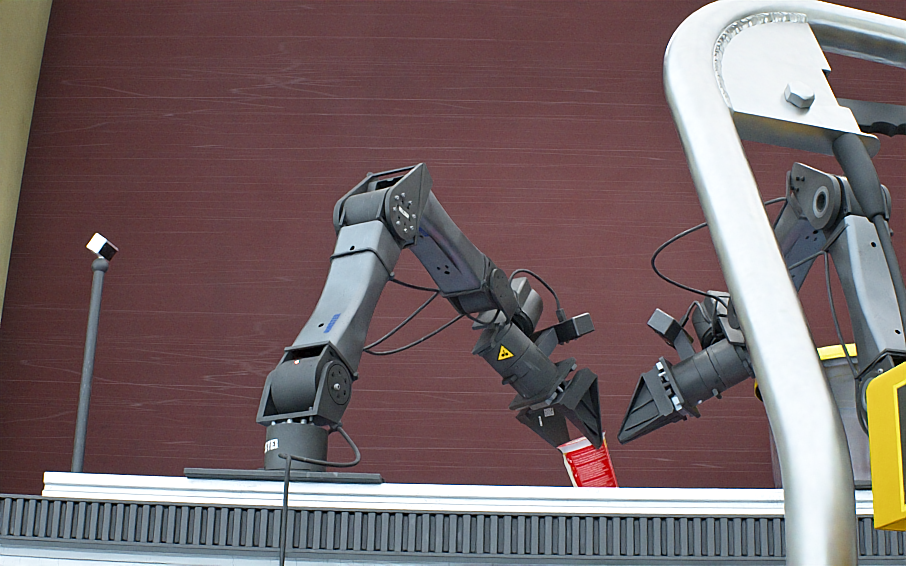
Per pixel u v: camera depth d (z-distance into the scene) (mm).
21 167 2688
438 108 2737
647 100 2741
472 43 2789
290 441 1403
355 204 1626
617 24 2803
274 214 2660
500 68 2768
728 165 475
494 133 2717
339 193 2675
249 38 2798
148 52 2790
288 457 1274
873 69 2766
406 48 2786
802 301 2591
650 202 2664
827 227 1588
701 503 1329
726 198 464
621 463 2485
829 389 407
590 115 2730
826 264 1580
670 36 2793
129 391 2538
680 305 2590
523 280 1929
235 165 2697
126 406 2528
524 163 2694
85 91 2760
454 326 2578
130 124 2732
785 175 2683
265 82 2762
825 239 1695
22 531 1286
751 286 436
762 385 417
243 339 2572
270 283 2611
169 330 2579
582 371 1873
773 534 1270
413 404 2527
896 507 300
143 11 2825
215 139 2718
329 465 1340
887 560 1260
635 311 2586
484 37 2794
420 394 2533
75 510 1293
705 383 1847
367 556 1278
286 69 2772
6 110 2582
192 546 1275
